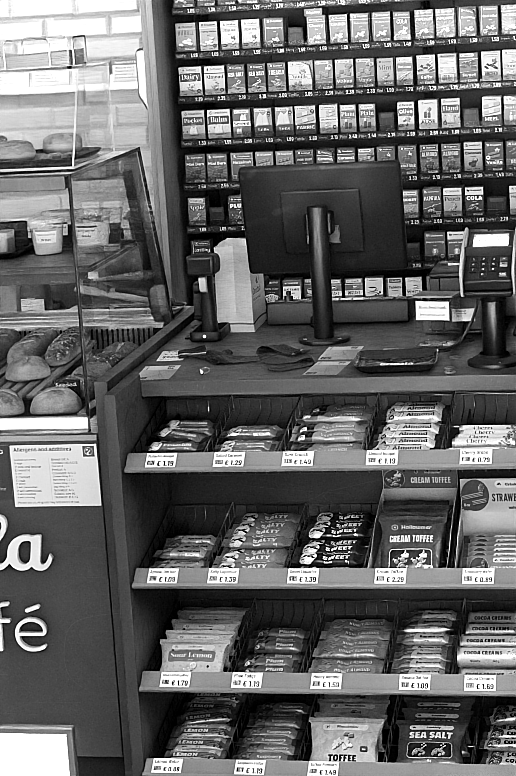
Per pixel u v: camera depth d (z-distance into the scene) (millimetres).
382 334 4411
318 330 4356
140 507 4035
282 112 6059
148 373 4136
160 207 6029
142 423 4063
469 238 4011
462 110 6326
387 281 6110
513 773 3868
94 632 4126
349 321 4562
